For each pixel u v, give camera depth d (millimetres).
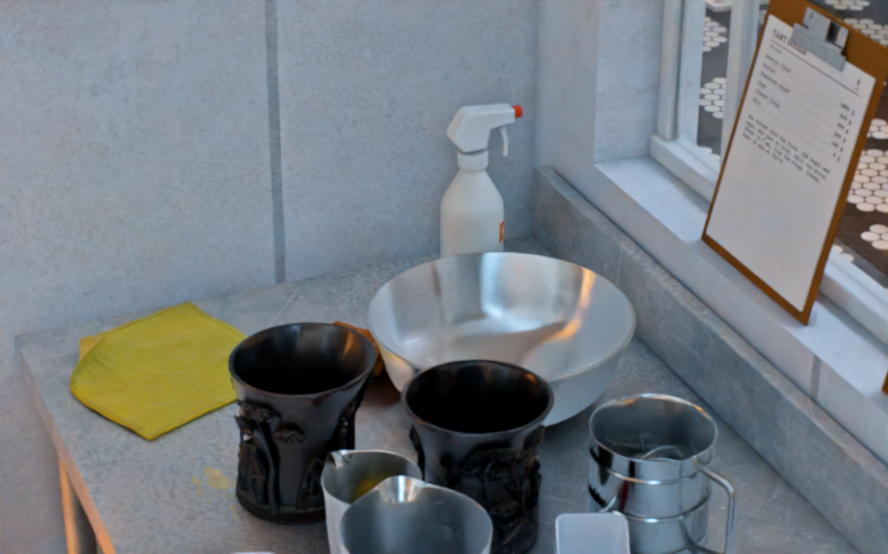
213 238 2548
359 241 2637
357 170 2589
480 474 1965
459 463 1972
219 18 2420
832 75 2116
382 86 2550
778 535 2062
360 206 2614
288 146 2533
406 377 2179
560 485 2144
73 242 2472
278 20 2452
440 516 1851
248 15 2433
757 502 2115
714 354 2251
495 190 2472
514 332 2384
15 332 2493
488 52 2590
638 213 2427
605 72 2469
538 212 2643
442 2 2532
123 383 2329
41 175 2416
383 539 1858
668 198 2434
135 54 2396
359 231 2630
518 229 2730
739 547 2043
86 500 2147
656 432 2052
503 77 2616
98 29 2364
